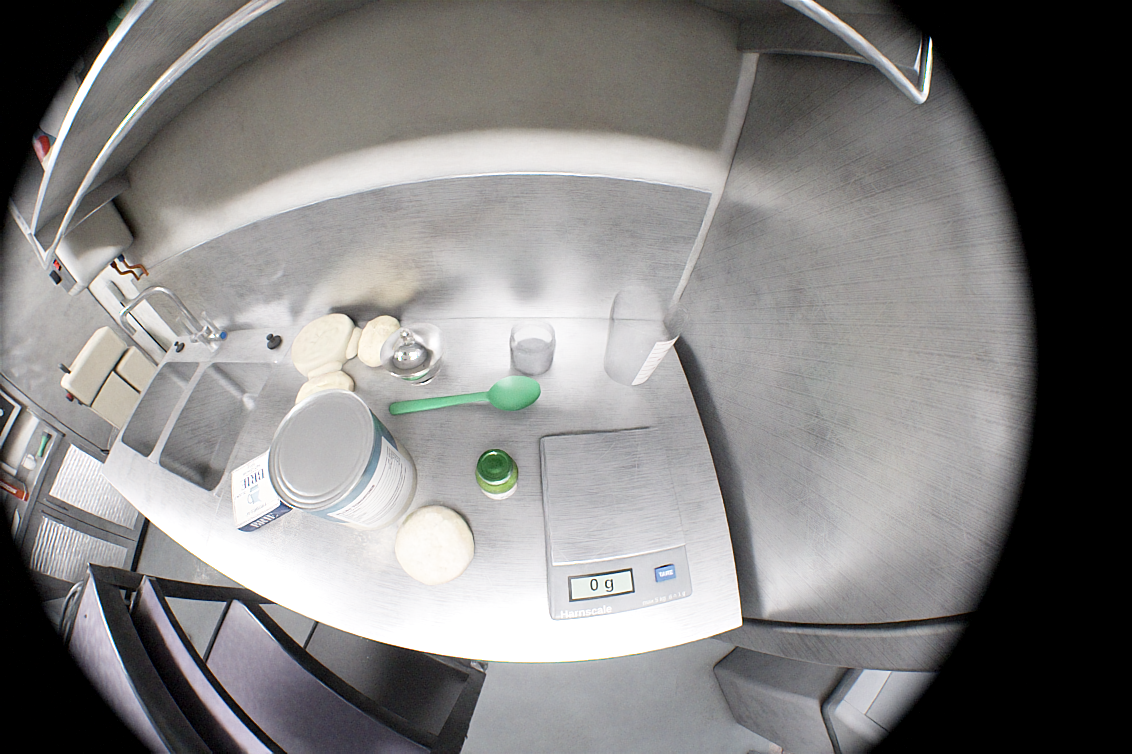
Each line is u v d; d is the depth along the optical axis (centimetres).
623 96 27.4
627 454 36.9
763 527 26.6
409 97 28.3
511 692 66.7
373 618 26.5
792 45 10.3
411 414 46.5
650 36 20.0
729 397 38.5
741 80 21.1
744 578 27.2
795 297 24.3
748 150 26.8
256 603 40.5
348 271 50.8
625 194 38.1
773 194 24.8
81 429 38.3
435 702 53.6
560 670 71.9
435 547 29.4
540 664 74.1
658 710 54.6
